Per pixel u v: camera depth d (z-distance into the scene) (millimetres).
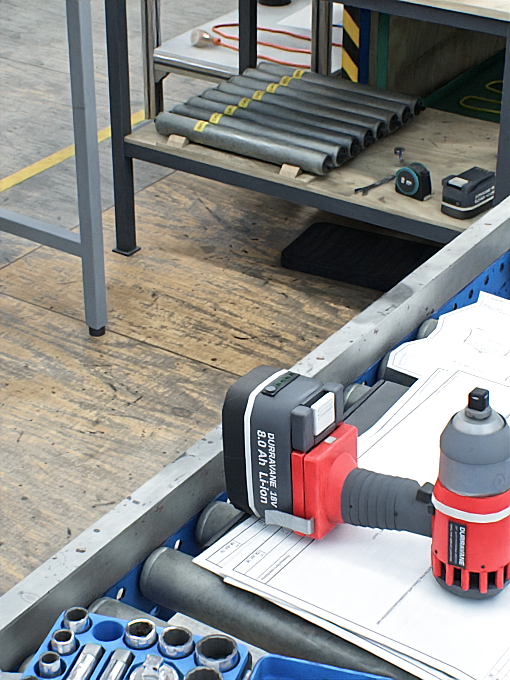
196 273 3565
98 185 3147
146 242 3707
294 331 3326
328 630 1240
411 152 3421
